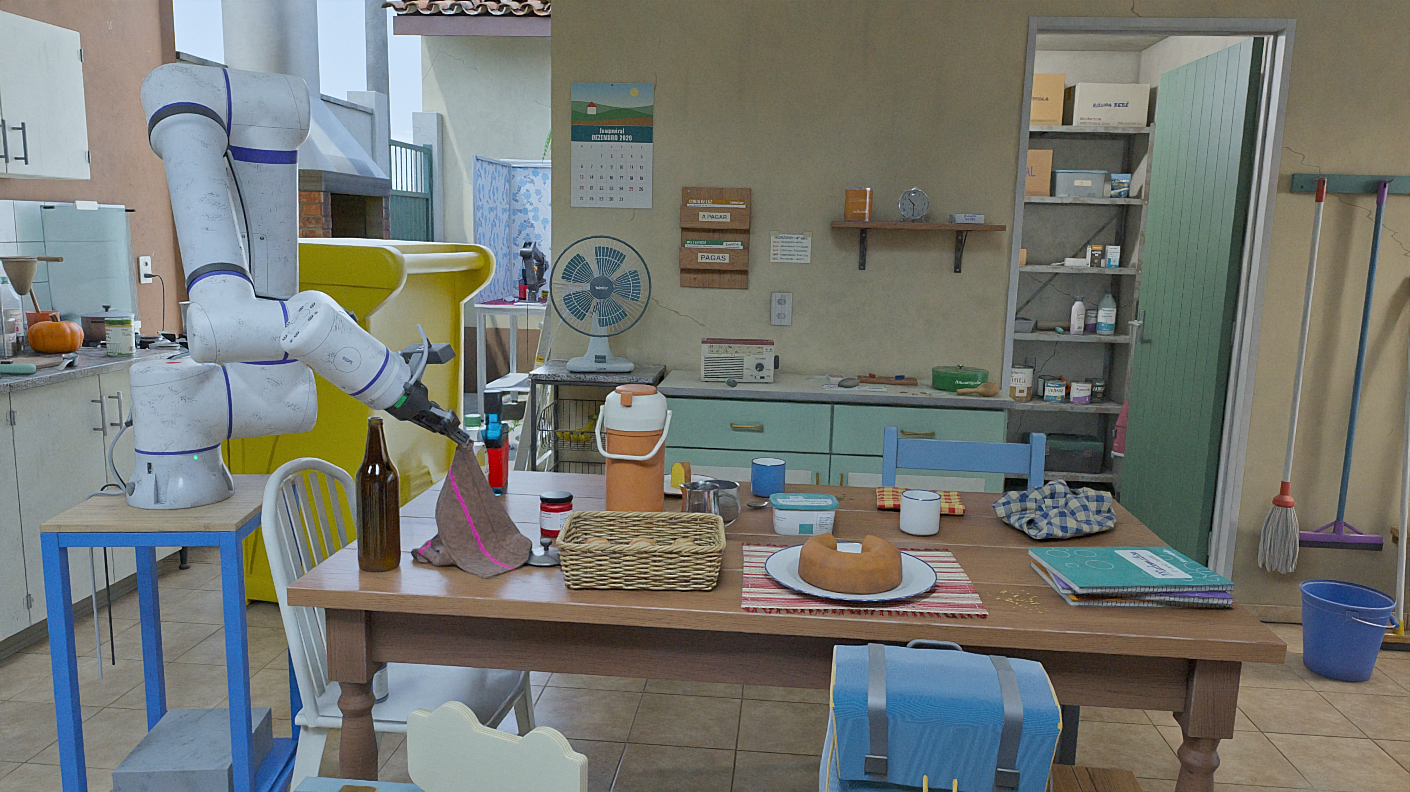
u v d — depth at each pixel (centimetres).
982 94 343.3
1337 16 329.8
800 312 360.7
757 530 201.5
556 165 359.7
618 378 333.6
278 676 300.1
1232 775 258.2
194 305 156.5
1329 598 332.8
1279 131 336.7
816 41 345.2
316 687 196.9
